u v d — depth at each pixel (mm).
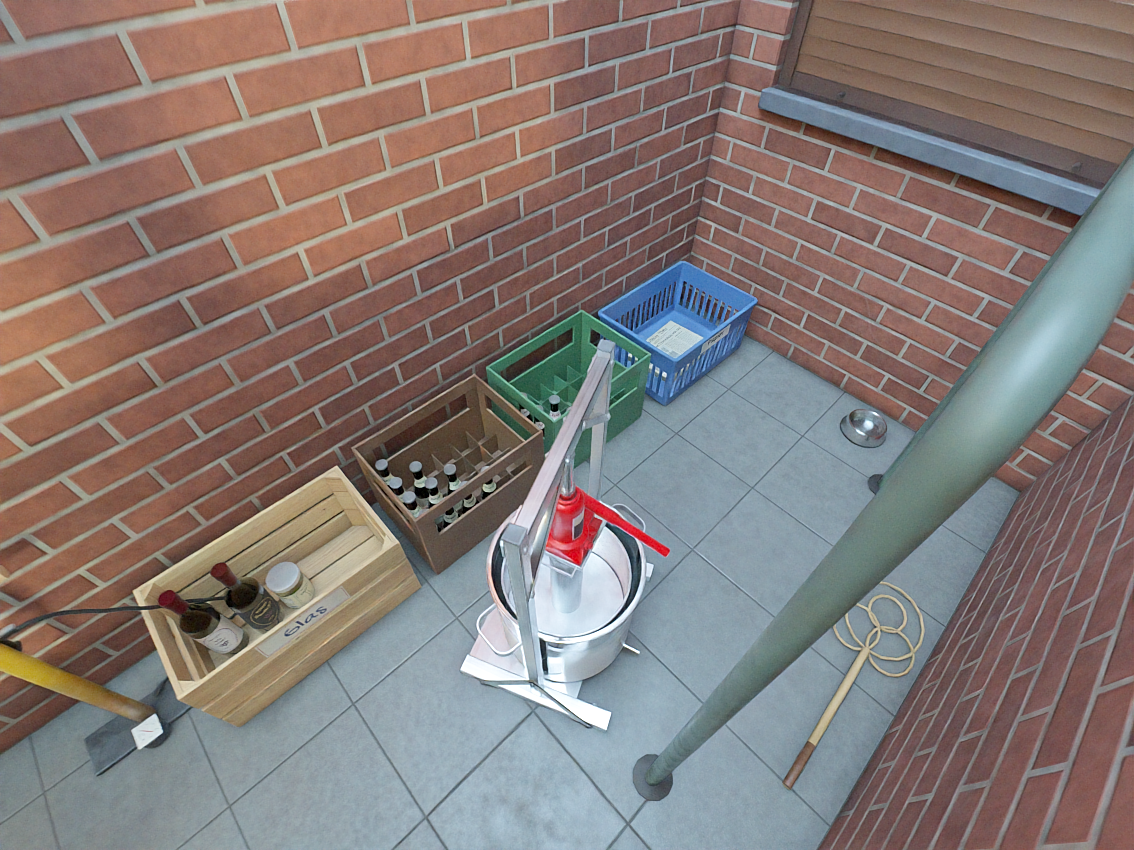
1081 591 837
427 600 1395
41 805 1085
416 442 1522
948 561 1468
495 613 1351
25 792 1099
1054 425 1449
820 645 1320
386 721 1206
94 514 1005
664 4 1286
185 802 1097
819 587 360
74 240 759
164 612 1184
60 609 1060
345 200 1014
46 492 921
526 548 681
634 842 1062
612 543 1232
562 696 1219
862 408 1848
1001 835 596
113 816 1077
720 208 1881
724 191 1833
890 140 1352
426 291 1277
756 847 1055
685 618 1366
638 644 1323
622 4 1201
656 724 1205
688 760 1158
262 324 1036
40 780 1114
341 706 1225
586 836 1068
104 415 921
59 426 880
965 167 1264
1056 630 823
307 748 1168
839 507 1584
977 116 1261
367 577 1211
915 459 259
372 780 1130
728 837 1067
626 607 1355
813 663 1291
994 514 1567
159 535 1132
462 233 1255
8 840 1043
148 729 1151
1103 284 229
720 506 1586
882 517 288
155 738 1141
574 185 1425
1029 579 1071
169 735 1179
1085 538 962
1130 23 1003
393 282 1197
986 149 1265
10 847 1035
